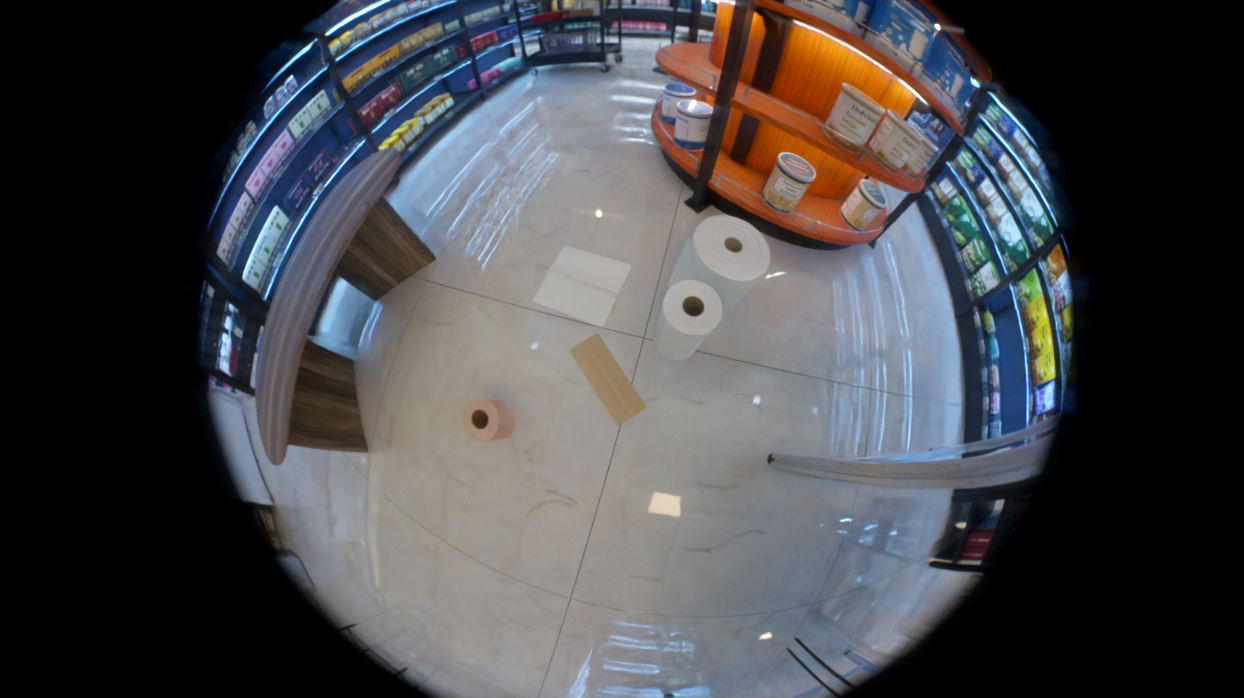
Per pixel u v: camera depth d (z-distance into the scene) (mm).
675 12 1040
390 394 631
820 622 319
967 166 525
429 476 549
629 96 1303
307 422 315
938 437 565
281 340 276
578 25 2189
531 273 801
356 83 394
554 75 1536
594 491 576
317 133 430
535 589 442
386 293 765
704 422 647
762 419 648
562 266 808
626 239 853
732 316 759
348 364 621
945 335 746
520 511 542
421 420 612
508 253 830
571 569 482
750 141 738
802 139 483
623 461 608
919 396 645
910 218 1048
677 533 533
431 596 350
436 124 1103
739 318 757
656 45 2040
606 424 643
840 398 663
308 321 308
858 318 767
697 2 596
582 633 377
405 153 990
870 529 472
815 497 551
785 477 583
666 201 924
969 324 675
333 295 766
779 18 295
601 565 492
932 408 619
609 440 628
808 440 620
